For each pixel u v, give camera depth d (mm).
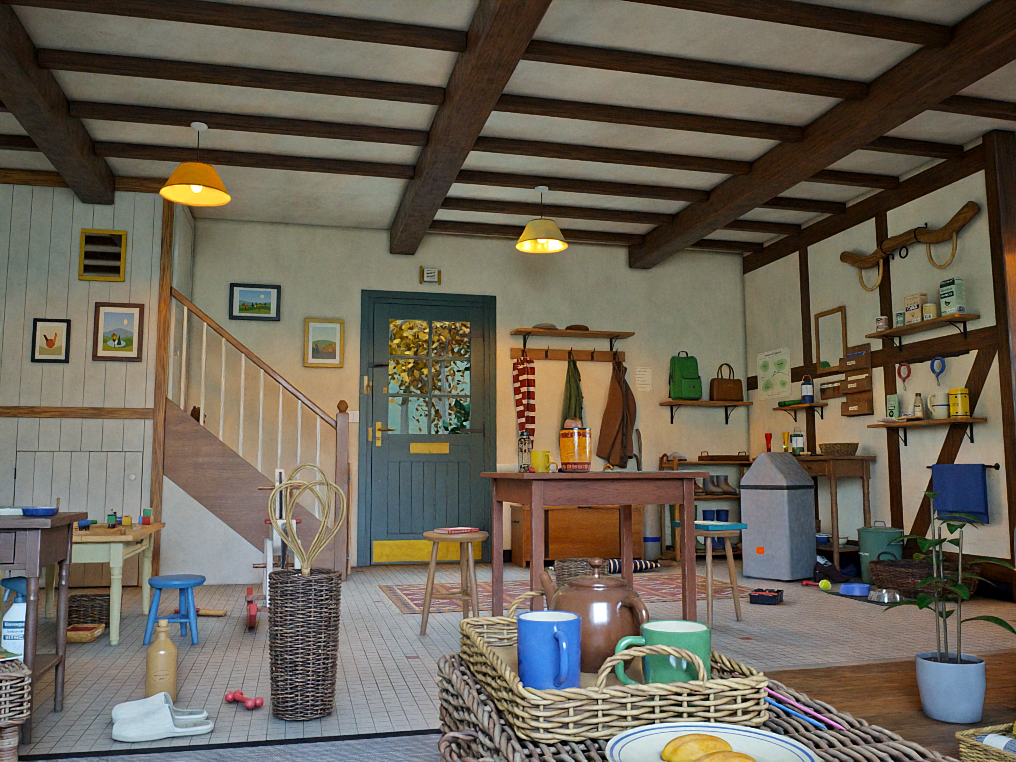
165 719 2264
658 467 7066
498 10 3148
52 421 5222
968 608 4323
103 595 4117
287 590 2457
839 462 5623
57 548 2444
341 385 6519
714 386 7069
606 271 7146
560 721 870
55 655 2508
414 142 4760
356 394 6539
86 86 4179
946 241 5080
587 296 7081
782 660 3187
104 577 5196
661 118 4495
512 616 1318
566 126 4712
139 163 5245
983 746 1927
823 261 6300
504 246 6955
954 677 2360
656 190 5699
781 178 4976
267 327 6433
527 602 4604
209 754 2120
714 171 5227
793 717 961
